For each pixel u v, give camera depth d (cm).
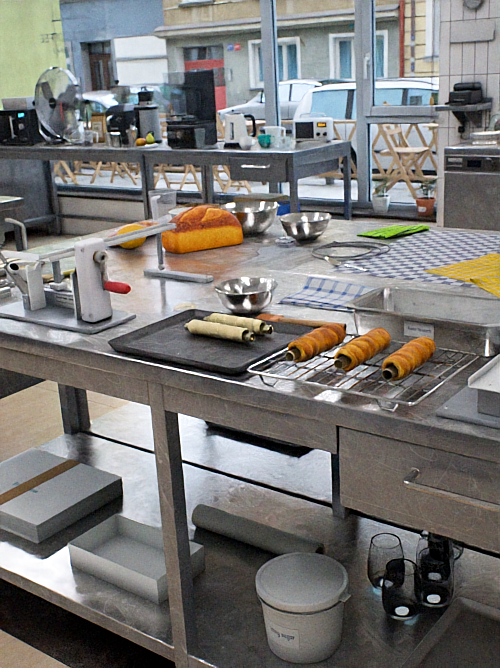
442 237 251.7
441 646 175.6
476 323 149.7
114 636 216.7
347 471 138.6
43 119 663.4
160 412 161.6
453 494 122.6
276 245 253.7
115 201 716.9
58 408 366.6
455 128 511.3
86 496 235.4
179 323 180.8
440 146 520.1
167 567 173.6
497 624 181.4
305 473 253.3
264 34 608.7
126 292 176.5
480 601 189.9
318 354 149.4
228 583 201.7
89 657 209.4
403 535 217.7
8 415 362.1
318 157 535.8
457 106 483.2
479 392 125.1
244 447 272.7
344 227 275.3
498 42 482.2
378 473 135.0
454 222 453.6
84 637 217.0
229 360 156.5
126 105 622.4
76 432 290.7
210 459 265.8
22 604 232.0
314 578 175.6
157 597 194.8
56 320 186.0
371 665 171.9
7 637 218.7
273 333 170.6
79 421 292.7
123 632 190.0
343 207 604.9
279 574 177.6
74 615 226.0
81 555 208.4
